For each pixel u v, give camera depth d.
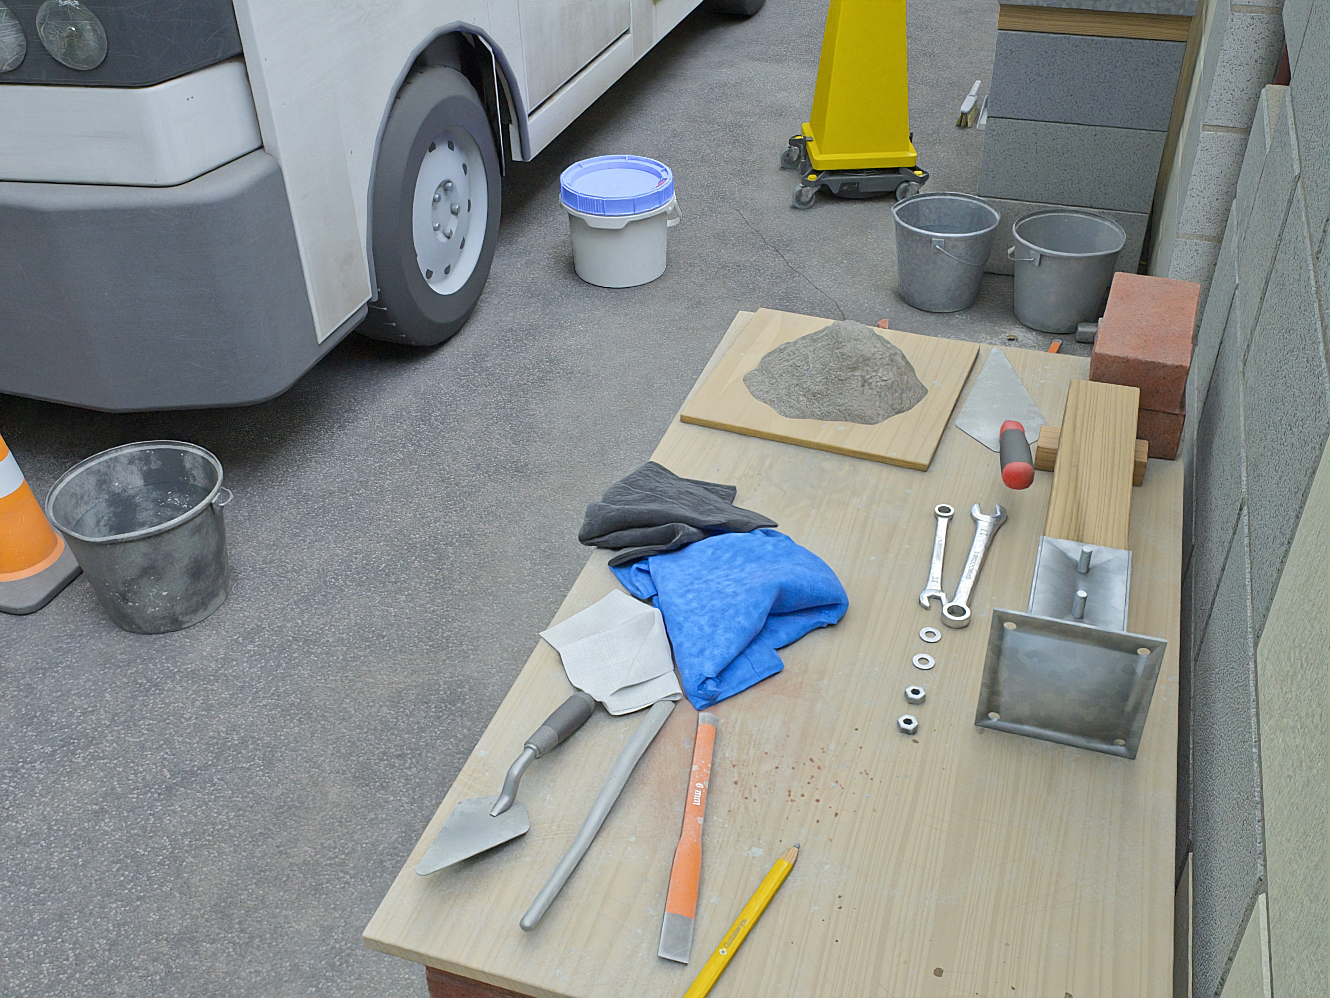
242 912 1.934
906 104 3.826
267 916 1.928
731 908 1.031
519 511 2.731
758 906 1.023
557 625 1.304
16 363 2.538
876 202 3.977
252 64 2.337
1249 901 0.890
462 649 2.390
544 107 3.546
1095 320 3.353
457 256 3.301
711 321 3.389
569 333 3.352
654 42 4.284
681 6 4.484
